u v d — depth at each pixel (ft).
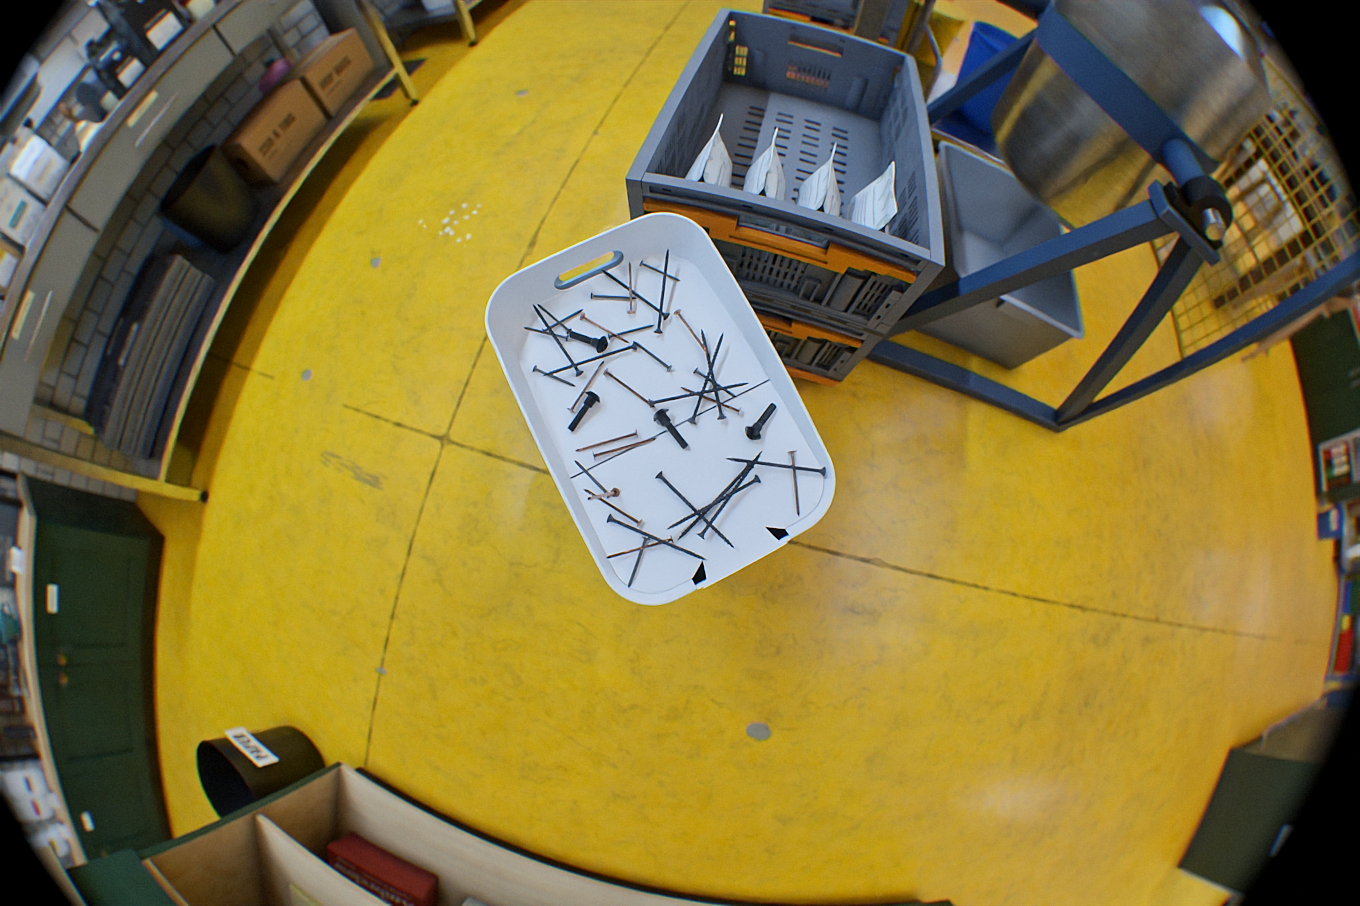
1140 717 2.225
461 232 3.661
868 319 2.008
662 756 2.614
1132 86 0.752
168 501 3.186
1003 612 2.702
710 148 1.581
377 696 2.737
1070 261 1.487
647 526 1.381
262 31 1.774
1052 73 1.155
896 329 2.722
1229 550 2.470
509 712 2.714
